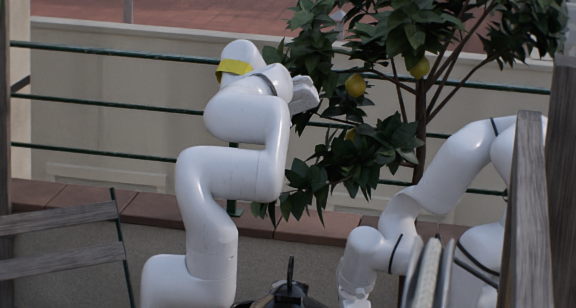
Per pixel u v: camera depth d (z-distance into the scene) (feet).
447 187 7.887
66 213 10.934
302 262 13.240
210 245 6.773
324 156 11.263
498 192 12.988
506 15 11.029
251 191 6.808
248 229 13.167
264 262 13.313
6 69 12.998
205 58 13.117
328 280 13.248
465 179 7.848
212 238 6.759
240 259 13.349
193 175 6.766
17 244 13.747
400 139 11.235
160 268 6.911
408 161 11.575
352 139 11.497
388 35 10.397
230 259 6.866
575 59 4.898
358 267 8.300
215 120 7.027
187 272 6.899
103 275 13.674
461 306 7.824
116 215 11.163
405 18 10.164
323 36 10.429
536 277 3.182
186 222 6.790
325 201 10.980
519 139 4.383
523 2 10.563
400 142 11.232
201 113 13.291
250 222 13.327
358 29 11.017
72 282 13.762
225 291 6.927
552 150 4.885
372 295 13.212
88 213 11.035
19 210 13.554
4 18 12.839
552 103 4.835
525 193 3.819
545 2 10.453
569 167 4.892
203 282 6.871
